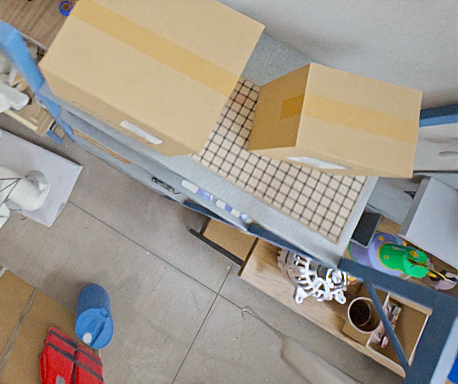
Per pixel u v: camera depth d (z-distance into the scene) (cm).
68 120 105.5
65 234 220.0
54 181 141.8
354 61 65.8
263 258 137.5
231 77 48.9
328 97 52.3
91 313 177.7
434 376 41.8
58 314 197.2
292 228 64.9
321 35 64.3
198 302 214.0
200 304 213.8
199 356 208.9
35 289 209.6
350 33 60.0
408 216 86.4
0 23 43.6
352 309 130.2
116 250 218.7
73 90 53.2
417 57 56.8
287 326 212.2
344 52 65.0
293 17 64.0
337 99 52.3
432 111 63.8
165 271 216.8
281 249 136.2
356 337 125.8
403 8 50.2
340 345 210.7
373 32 57.1
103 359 208.1
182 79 48.8
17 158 143.2
